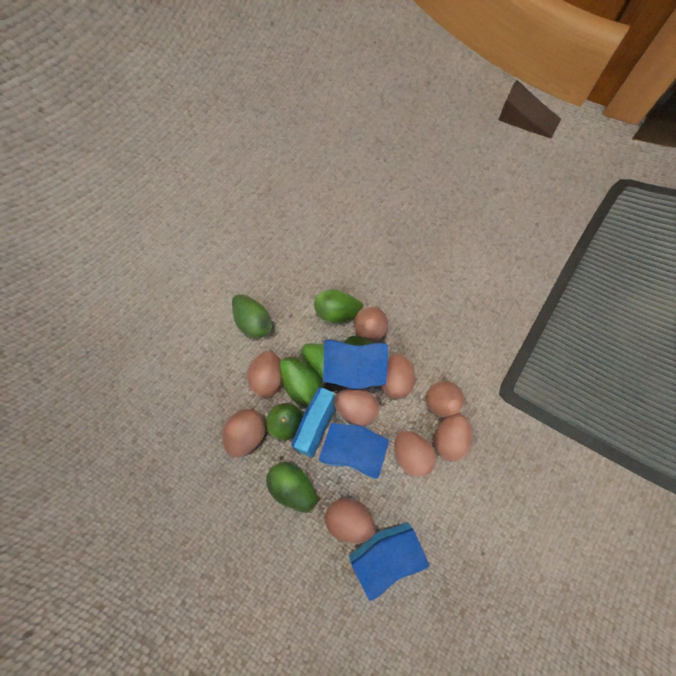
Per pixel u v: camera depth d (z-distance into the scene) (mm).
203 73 771
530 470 583
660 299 679
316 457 570
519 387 616
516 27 787
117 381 589
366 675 492
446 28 838
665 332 660
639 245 710
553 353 637
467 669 501
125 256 654
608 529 564
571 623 524
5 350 594
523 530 556
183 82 761
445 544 544
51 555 518
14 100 709
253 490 551
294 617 506
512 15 783
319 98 784
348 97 790
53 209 667
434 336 644
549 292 683
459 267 689
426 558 509
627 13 745
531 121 776
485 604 524
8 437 558
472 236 711
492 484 574
